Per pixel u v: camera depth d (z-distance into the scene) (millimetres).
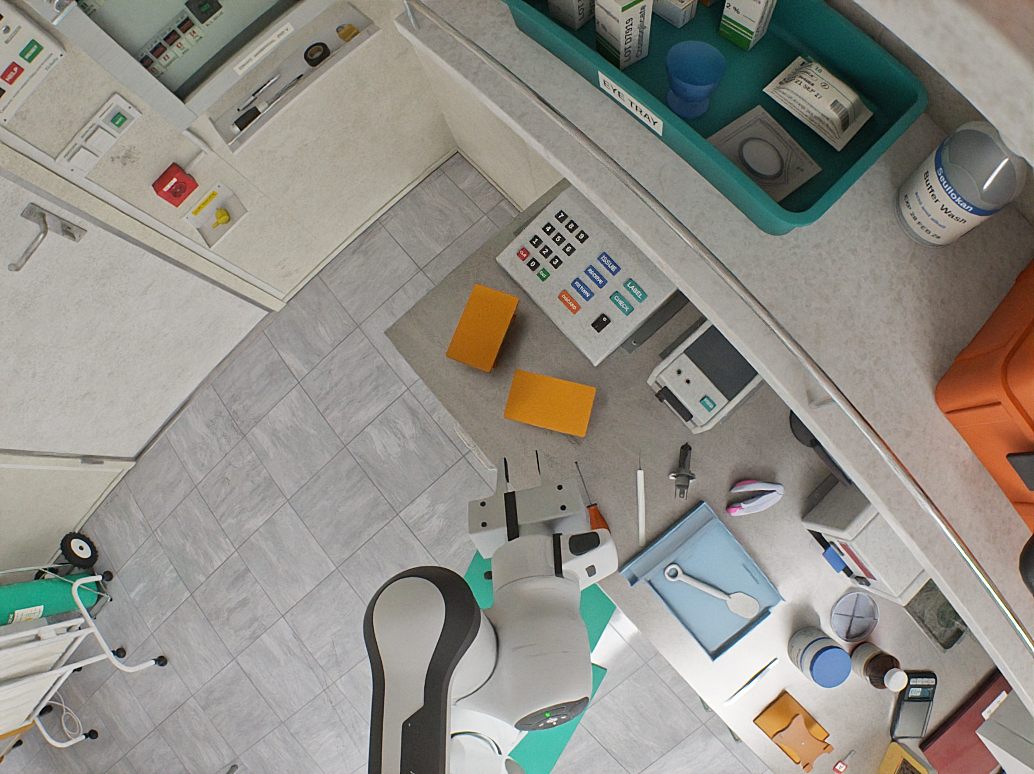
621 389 904
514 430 911
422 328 952
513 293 945
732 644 797
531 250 917
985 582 284
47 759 1825
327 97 1379
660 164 394
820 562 830
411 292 1945
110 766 1794
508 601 514
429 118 1756
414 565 1806
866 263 368
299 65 1170
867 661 738
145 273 1363
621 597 856
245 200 1460
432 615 420
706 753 1617
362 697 1754
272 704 1778
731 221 383
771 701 804
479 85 420
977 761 719
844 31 350
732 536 820
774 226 355
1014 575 323
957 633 767
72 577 1795
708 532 838
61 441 1538
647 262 870
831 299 368
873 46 341
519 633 480
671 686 1666
